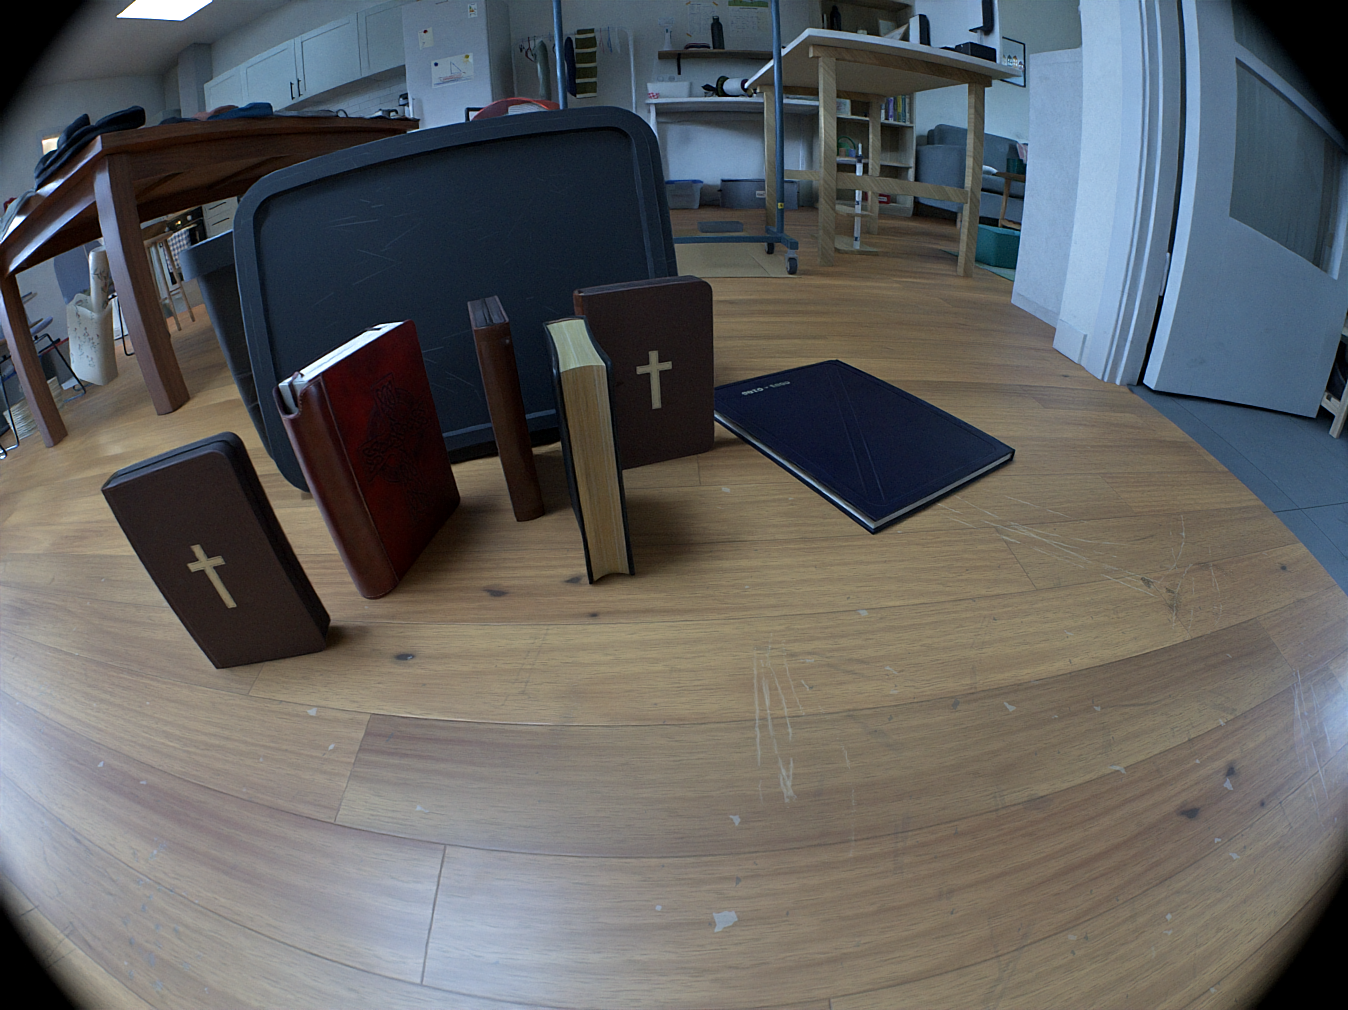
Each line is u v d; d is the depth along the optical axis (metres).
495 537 0.528
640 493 0.579
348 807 0.290
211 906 0.206
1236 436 0.662
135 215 0.747
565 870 0.267
